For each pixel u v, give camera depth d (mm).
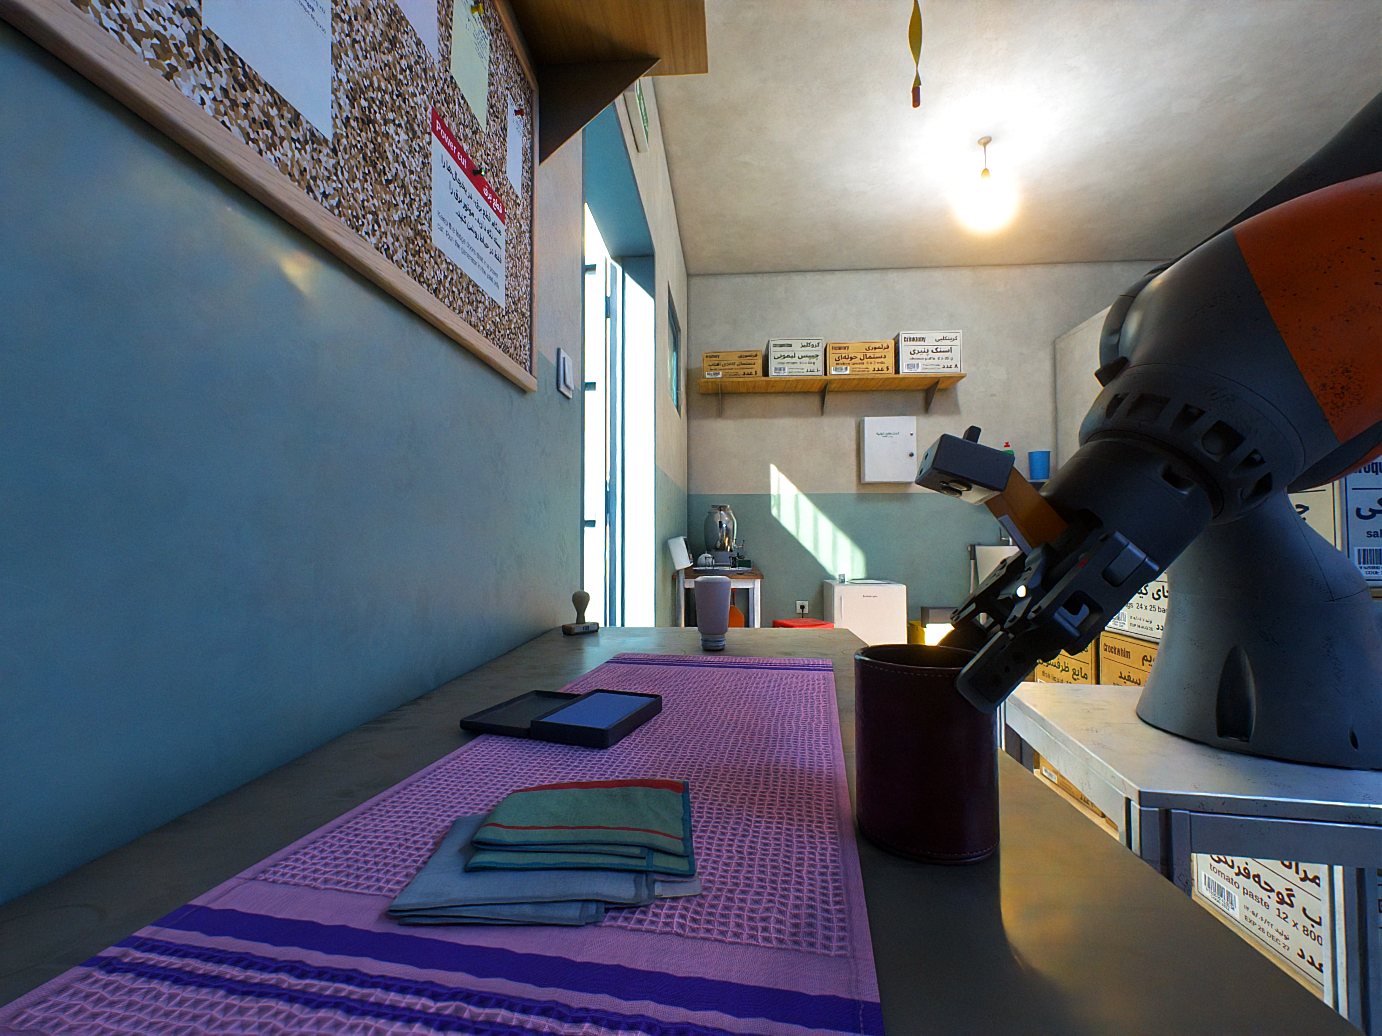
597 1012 207
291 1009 209
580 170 1351
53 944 248
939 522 4324
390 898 274
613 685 671
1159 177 3294
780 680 691
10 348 283
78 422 312
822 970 227
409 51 613
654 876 284
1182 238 3965
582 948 240
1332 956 834
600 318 2602
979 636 381
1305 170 391
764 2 2214
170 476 363
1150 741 659
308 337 482
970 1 2212
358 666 544
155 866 307
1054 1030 203
